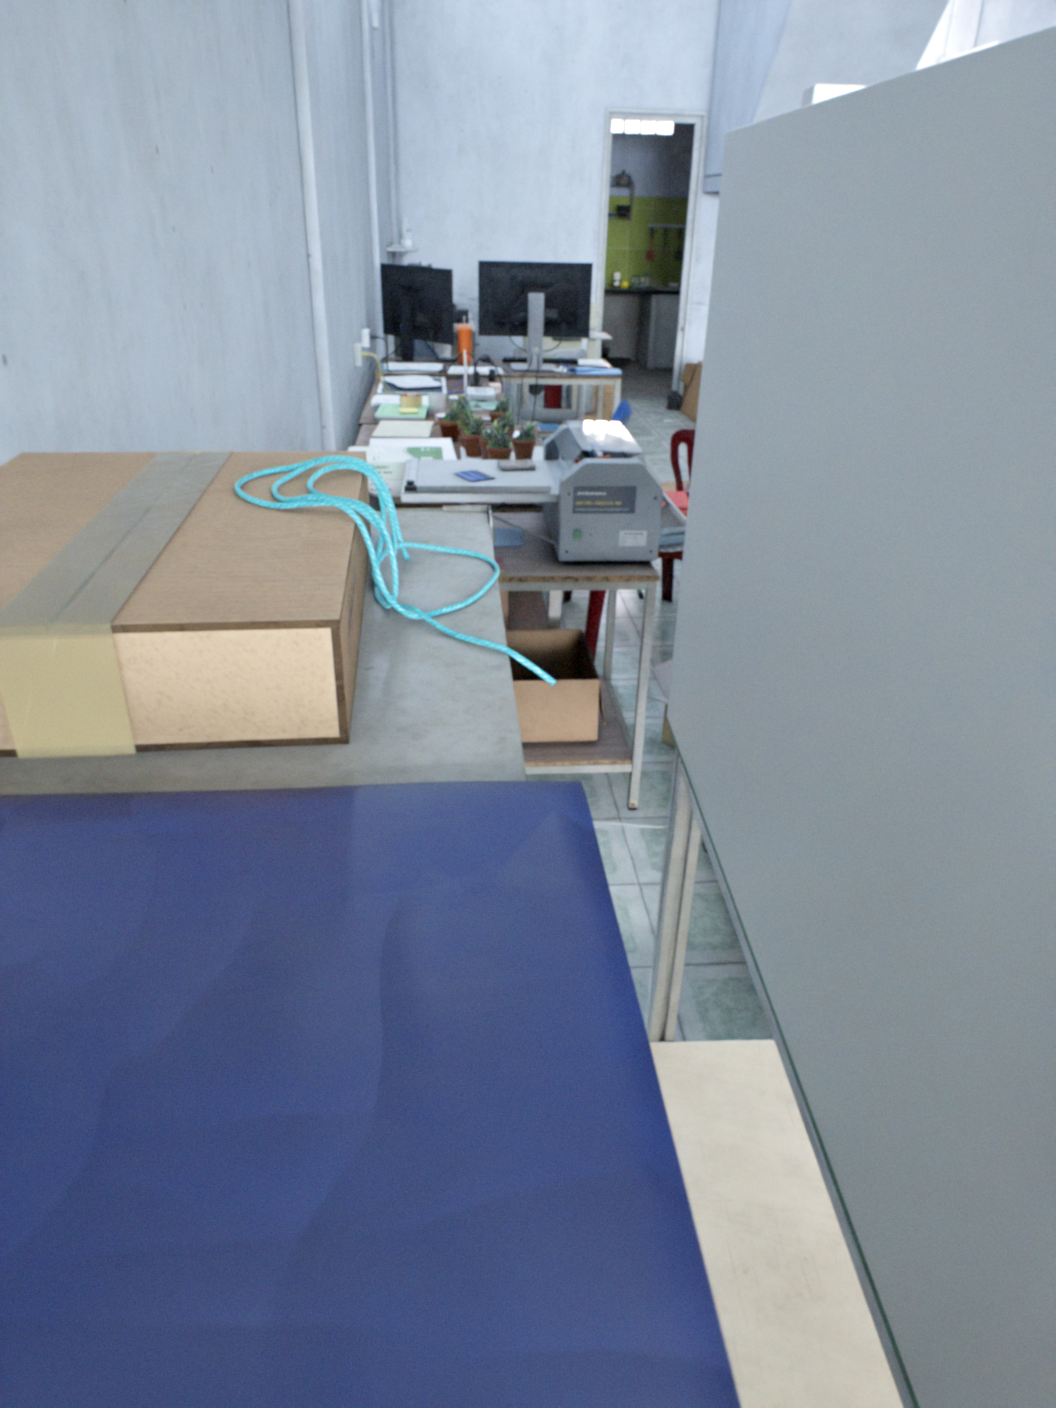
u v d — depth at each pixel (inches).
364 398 189.46
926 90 23.21
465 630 21.13
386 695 18.22
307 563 17.83
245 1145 9.22
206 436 64.44
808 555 31.67
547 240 322.04
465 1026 10.56
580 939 11.89
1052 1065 18.13
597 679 104.52
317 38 127.05
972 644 21.07
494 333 202.94
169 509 20.75
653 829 104.54
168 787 15.18
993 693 20.21
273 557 18.10
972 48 305.68
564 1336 7.67
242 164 77.74
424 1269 8.14
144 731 15.96
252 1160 9.07
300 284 107.90
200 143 64.32
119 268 47.79
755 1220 54.27
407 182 310.47
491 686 18.68
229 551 18.36
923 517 23.40
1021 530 19.15
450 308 196.88
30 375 37.32
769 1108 61.13
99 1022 10.57
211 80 67.75
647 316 410.03
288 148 101.25
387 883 12.77
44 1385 7.32
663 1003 64.72
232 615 15.48
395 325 211.01
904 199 24.43
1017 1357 19.34
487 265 196.65
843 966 28.65
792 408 33.28
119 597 16.06
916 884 23.81
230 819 13.90
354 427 167.82
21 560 17.59
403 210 314.14
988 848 20.42
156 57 54.70
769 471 35.97
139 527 19.54
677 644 53.03
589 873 13.06
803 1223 54.18
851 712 28.00
